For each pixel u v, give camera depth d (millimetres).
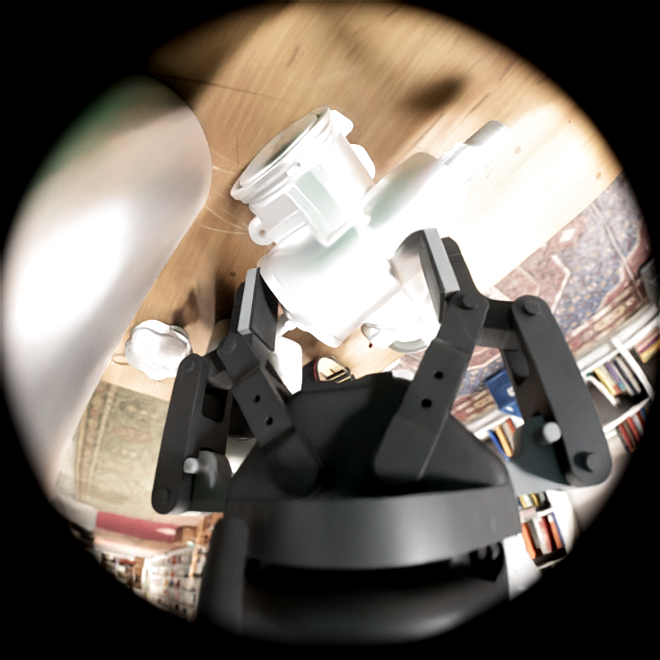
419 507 54
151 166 98
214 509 89
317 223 120
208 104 141
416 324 180
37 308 51
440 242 113
